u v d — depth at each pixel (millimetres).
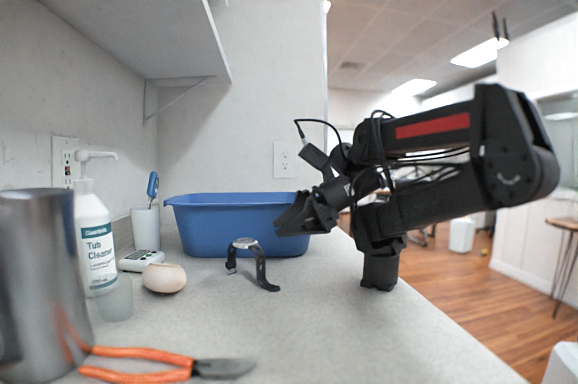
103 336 277
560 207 1833
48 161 381
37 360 175
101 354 239
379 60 4575
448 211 303
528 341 1341
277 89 936
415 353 265
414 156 479
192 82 848
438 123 310
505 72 2372
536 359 1158
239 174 955
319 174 980
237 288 449
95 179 538
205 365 243
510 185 216
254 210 580
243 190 961
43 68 342
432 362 245
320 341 302
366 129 431
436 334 295
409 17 2980
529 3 2086
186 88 906
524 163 202
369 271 442
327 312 371
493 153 231
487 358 234
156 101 891
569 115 1887
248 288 451
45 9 313
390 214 399
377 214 438
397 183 3449
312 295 426
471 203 271
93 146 525
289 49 925
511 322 1599
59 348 195
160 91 898
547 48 1781
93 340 254
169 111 909
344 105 6634
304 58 933
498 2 2252
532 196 206
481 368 221
